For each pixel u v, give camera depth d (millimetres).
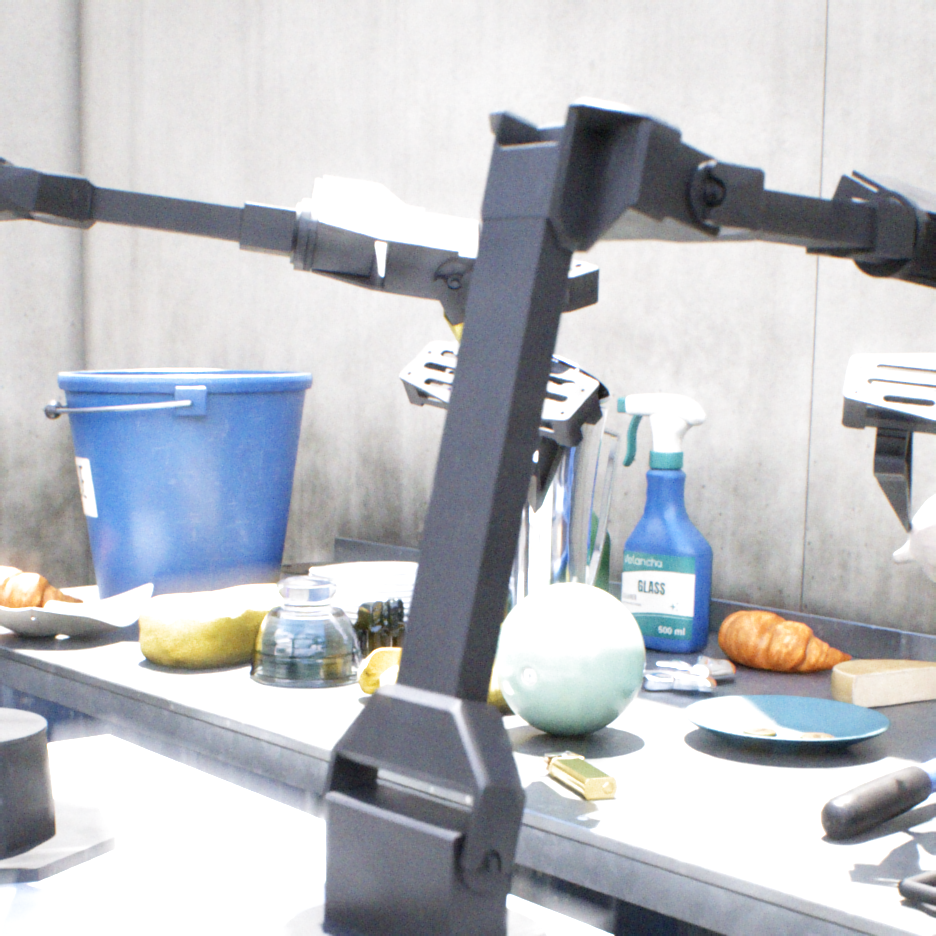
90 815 1263
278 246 1124
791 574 1851
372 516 2386
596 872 1171
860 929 1002
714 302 1878
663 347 1943
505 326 760
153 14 2629
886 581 1759
